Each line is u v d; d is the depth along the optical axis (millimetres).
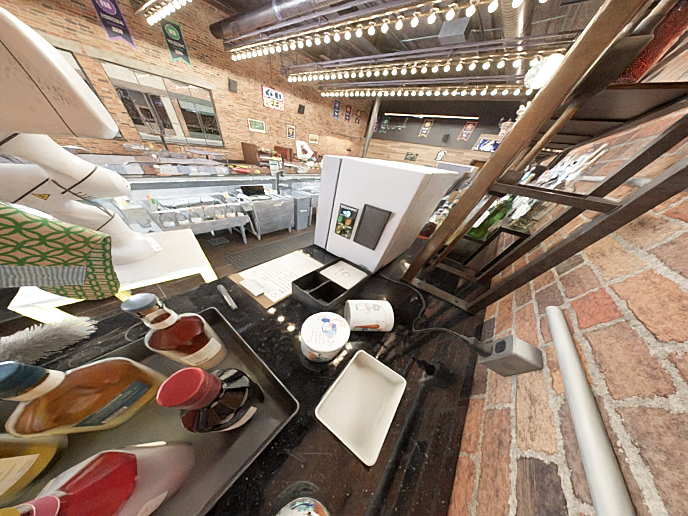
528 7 3018
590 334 286
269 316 516
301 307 559
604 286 328
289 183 2903
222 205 1894
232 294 566
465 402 395
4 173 398
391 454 311
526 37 3187
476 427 337
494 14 4413
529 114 347
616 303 288
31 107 104
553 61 374
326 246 849
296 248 2526
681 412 166
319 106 9702
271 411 336
